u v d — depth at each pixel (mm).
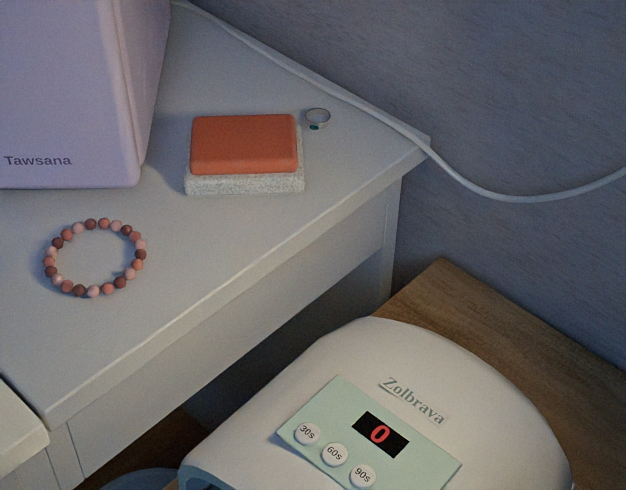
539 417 589
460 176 705
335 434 548
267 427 564
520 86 659
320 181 681
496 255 774
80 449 603
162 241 631
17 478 563
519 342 725
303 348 1014
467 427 560
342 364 600
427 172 782
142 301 590
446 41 688
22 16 550
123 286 594
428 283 769
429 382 580
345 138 720
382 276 830
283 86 770
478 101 696
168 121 731
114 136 618
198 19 845
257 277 629
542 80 642
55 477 600
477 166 734
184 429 1396
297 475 530
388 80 757
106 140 620
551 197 654
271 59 793
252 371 1149
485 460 549
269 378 1122
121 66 588
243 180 657
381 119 725
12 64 574
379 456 538
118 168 638
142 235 635
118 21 588
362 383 582
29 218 644
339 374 592
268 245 630
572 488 620
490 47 660
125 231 627
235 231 640
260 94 761
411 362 594
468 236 787
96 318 579
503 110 683
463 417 564
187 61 794
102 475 1335
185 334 598
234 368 1185
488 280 799
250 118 687
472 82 690
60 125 609
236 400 1238
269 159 653
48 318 578
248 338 700
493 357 713
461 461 544
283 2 802
